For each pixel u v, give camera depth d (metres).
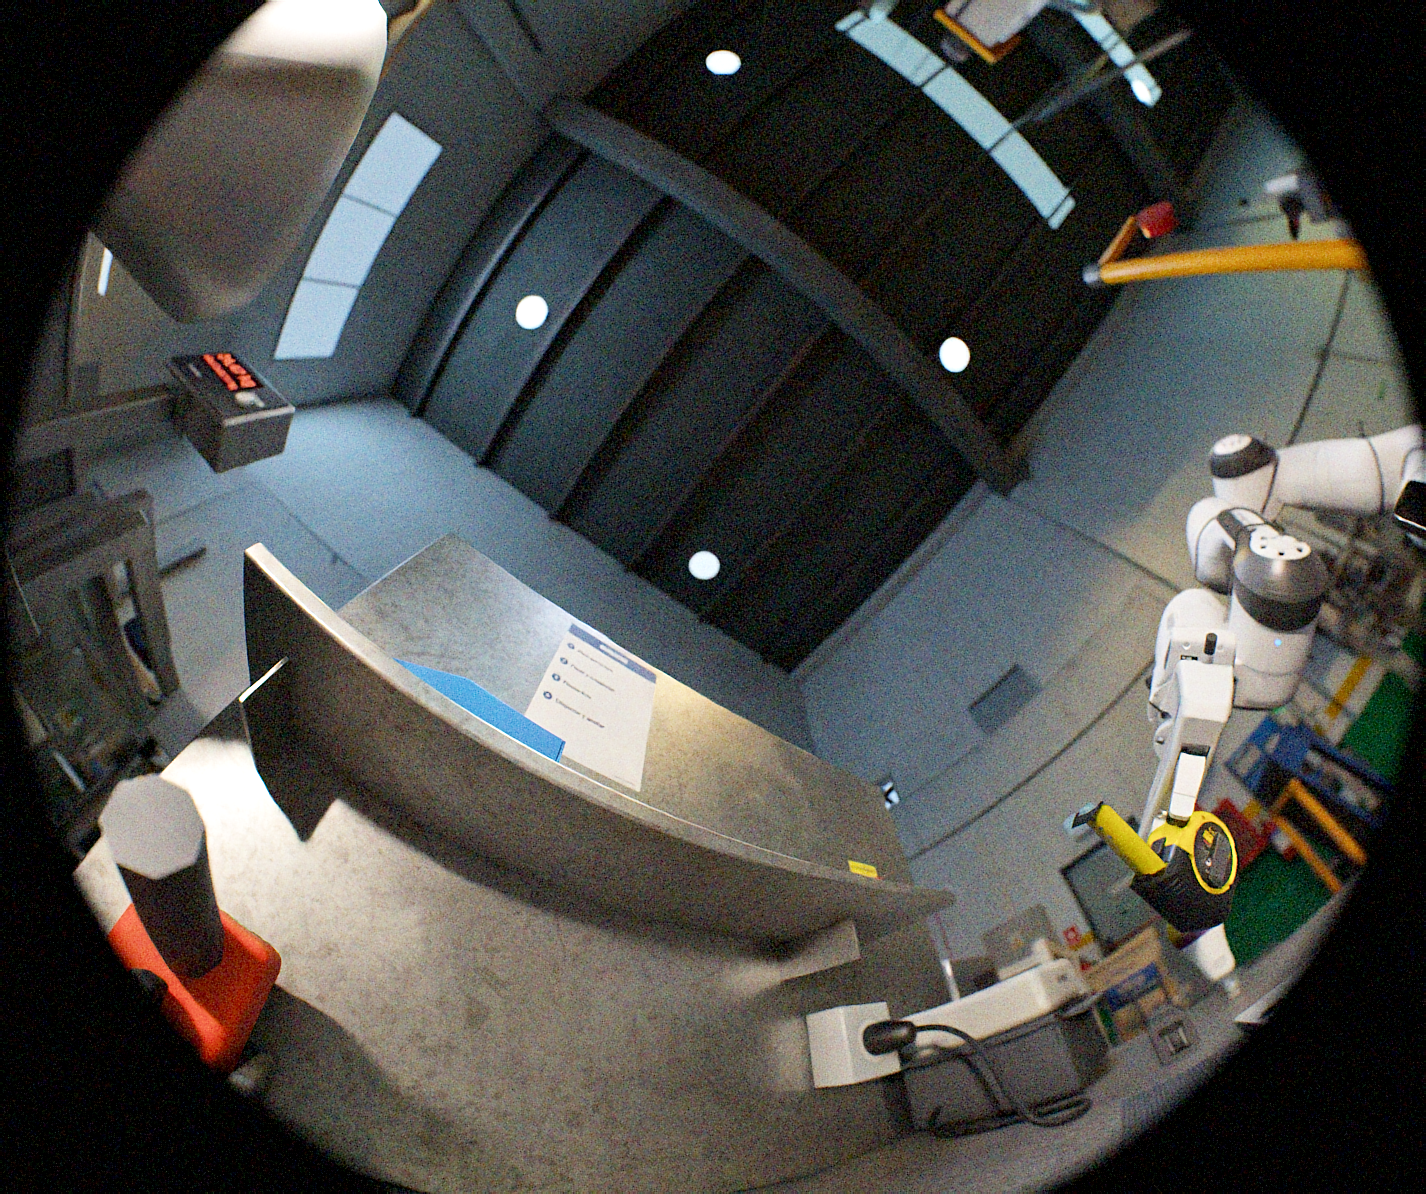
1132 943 0.950
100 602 0.210
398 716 0.182
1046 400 6.535
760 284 5.994
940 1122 0.135
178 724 0.274
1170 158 3.491
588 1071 0.144
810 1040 0.233
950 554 7.371
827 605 8.452
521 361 6.411
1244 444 0.293
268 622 0.159
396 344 5.711
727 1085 0.170
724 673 7.378
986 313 6.017
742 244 5.510
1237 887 1.076
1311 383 1.631
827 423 6.963
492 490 6.766
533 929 0.224
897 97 4.082
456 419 6.763
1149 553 3.593
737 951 0.302
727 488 7.436
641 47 3.873
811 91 4.351
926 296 5.973
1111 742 3.092
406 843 0.214
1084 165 4.260
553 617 0.545
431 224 4.321
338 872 0.160
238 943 0.051
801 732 7.453
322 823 0.176
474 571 0.499
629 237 5.517
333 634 0.162
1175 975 1.064
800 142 4.855
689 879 0.247
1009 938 2.505
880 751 6.038
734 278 5.953
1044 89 3.564
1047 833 3.117
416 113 2.429
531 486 7.348
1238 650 0.196
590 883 0.255
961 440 6.325
